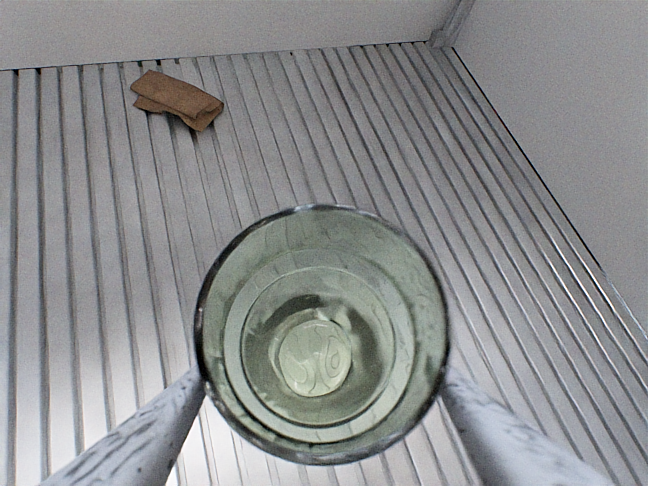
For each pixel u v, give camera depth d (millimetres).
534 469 61
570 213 675
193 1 619
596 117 592
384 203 627
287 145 648
